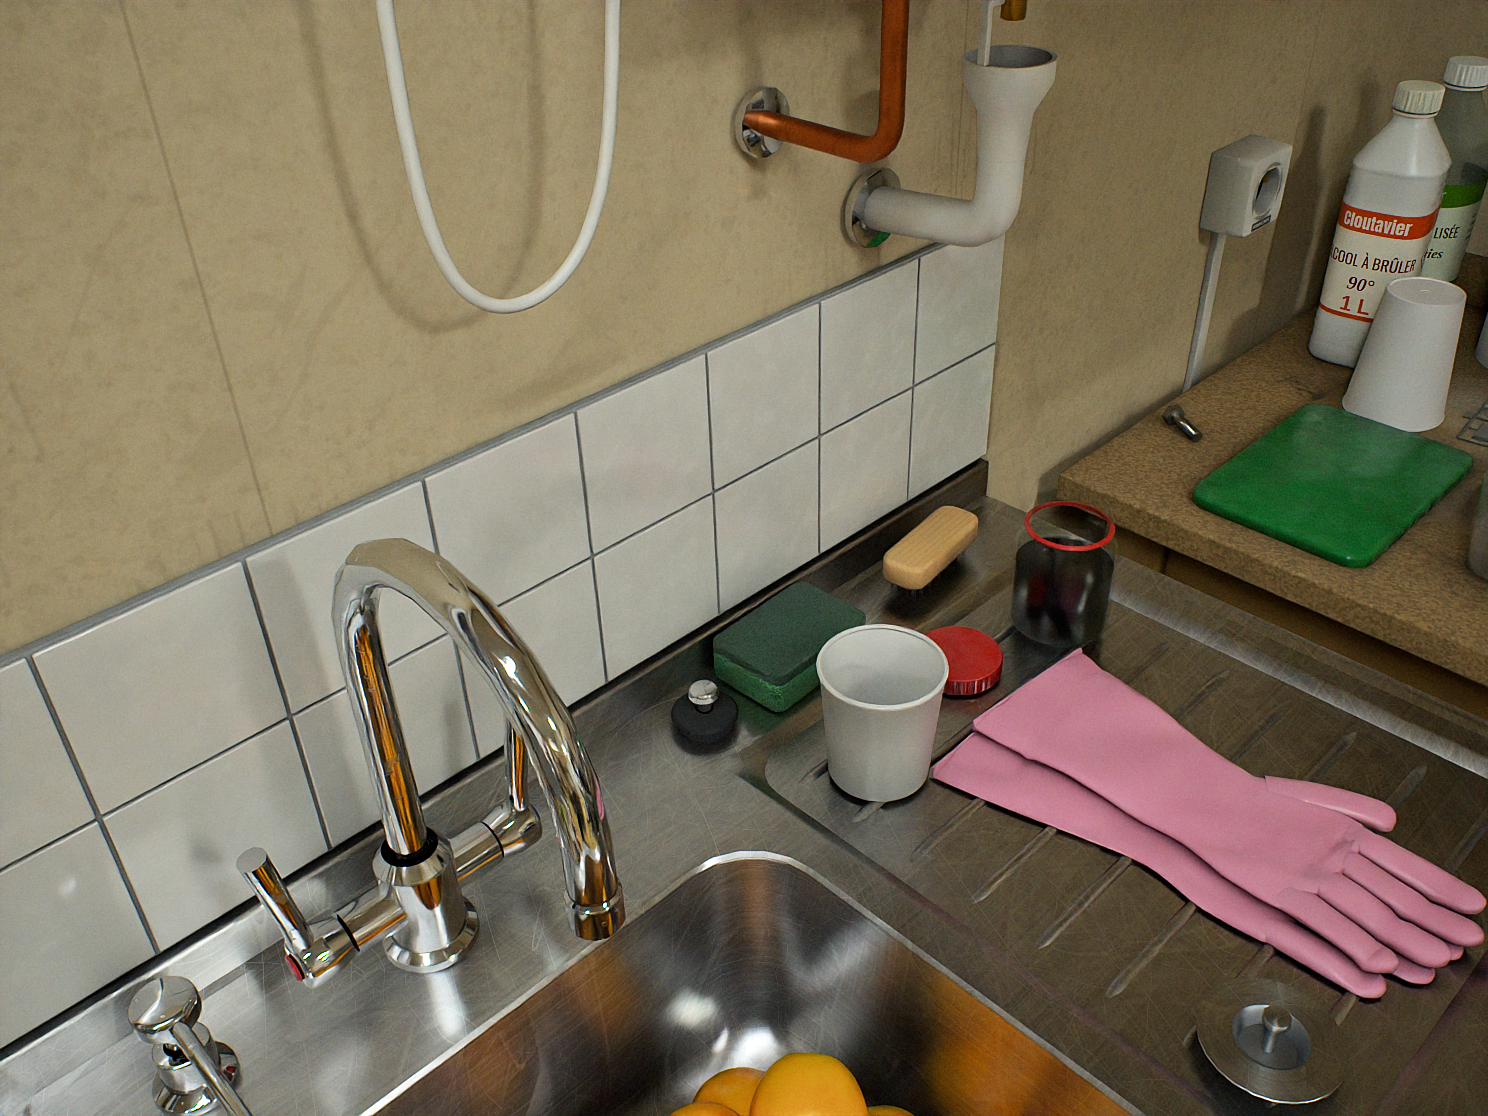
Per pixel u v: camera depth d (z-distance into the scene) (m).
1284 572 1.027
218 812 0.672
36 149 0.501
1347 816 0.772
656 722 0.872
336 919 0.688
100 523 0.578
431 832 0.716
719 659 0.892
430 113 0.611
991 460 1.103
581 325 0.727
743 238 0.790
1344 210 1.233
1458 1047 0.655
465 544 0.717
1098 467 1.157
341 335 0.625
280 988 0.706
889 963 0.736
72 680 0.586
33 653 0.570
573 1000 0.725
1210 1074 0.654
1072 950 0.718
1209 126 1.138
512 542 0.741
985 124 0.745
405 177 0.615
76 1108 0.651
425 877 0.683
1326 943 0.707
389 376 0.653
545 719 0.488
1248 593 1.118
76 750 0.601
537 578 0.766
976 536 1.006
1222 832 0.763
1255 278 1.330
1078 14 0.938
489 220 0.658
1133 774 0.802
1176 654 0.923
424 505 0.686
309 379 0.622
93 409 0.556
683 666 0.891
